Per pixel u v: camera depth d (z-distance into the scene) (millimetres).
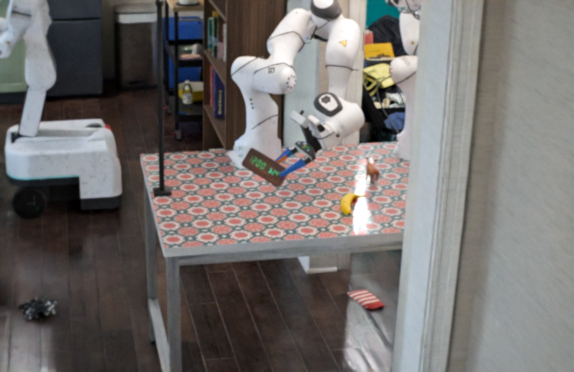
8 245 4635
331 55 3350
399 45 7581
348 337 3938
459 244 2256
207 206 3127
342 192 3278
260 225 2999
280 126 4885
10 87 6753
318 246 2939
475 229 2270
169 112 6656
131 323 3982
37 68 4794
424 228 2292
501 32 2101
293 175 3414
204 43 5437
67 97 7024
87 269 4431
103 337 3865
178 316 2926
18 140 4930
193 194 3219
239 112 4808
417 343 2378
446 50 2094
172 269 2873
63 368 3631
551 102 1904
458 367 2409
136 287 4285
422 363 2365
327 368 3711
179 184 3300
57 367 3635
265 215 3074
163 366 3285
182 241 2871
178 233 2923
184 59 6105
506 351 2169
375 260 4626
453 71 2096
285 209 3125
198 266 4506
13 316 3986
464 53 2087
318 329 3993
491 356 2253
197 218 3034
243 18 4638
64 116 6593
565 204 1870
